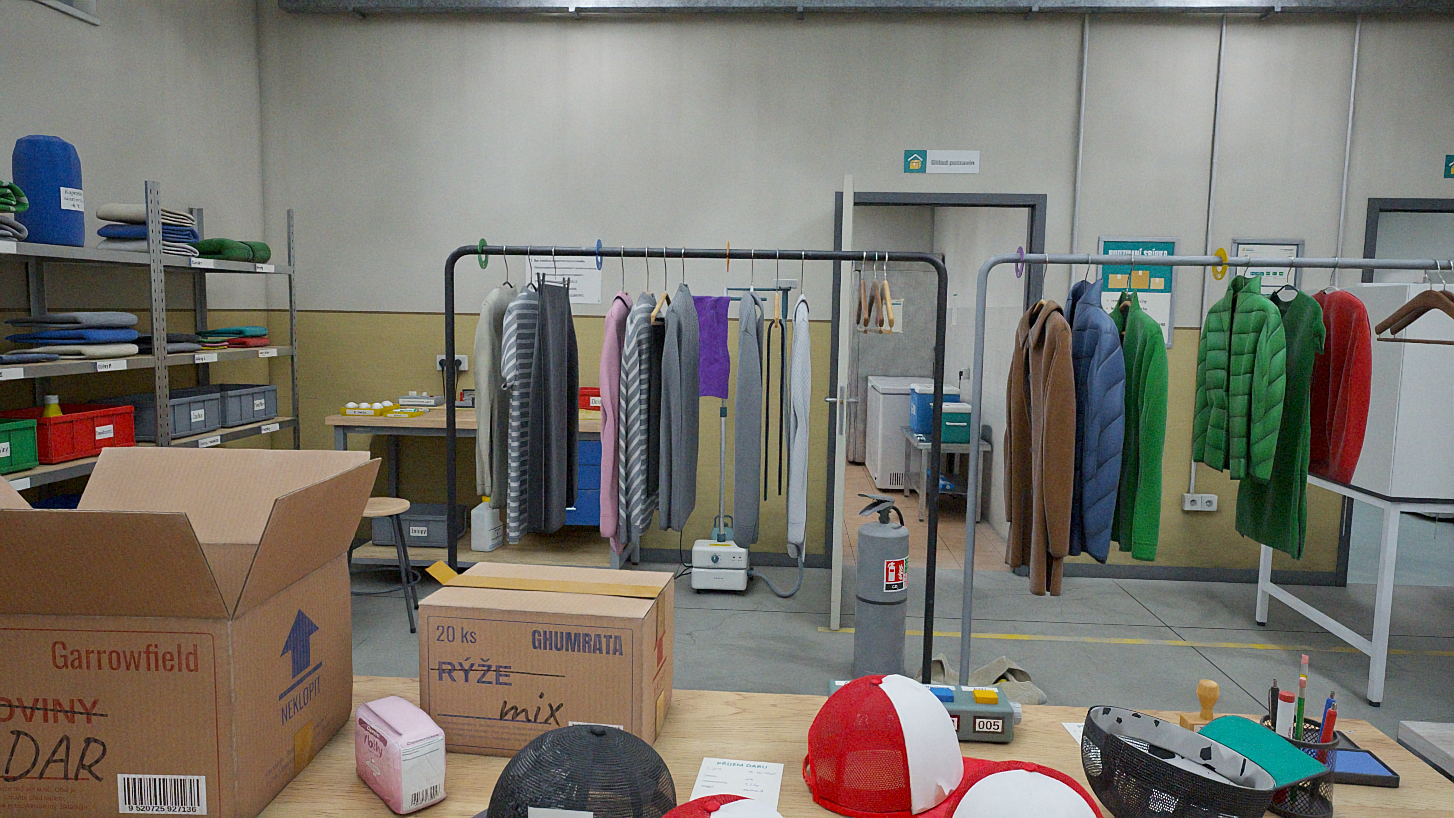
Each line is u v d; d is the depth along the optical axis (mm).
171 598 954
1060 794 870
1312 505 4947
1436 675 3746
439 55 4993
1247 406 2470
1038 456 2450
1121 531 2512
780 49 4881
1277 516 2556
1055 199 4871
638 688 1148
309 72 5045
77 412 3547
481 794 1092
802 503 2464
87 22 3829
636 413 2445
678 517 2486
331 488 1097
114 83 3989
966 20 4810
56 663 976
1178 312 4890
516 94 4988
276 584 1054
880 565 3485
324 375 5209
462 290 5113
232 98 4828
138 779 987
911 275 8383
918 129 4879
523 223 5055
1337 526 4950
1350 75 4722
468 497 5228
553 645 1158
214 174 4694
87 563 927
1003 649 3945
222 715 980
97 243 3914
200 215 4544
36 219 3207
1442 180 4745
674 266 5028
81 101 3807
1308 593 4839
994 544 5745
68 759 986
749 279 5011
